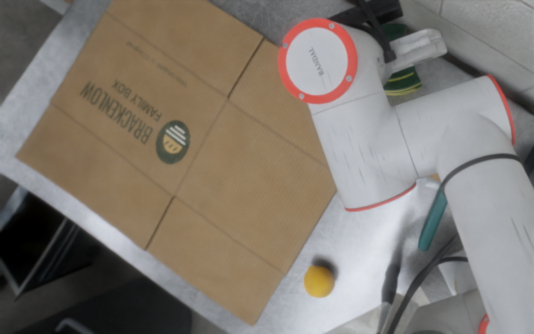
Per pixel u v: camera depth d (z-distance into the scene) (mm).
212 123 740
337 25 331
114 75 747
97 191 730
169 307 1414
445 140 343
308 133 739
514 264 260
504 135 346
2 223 1404
